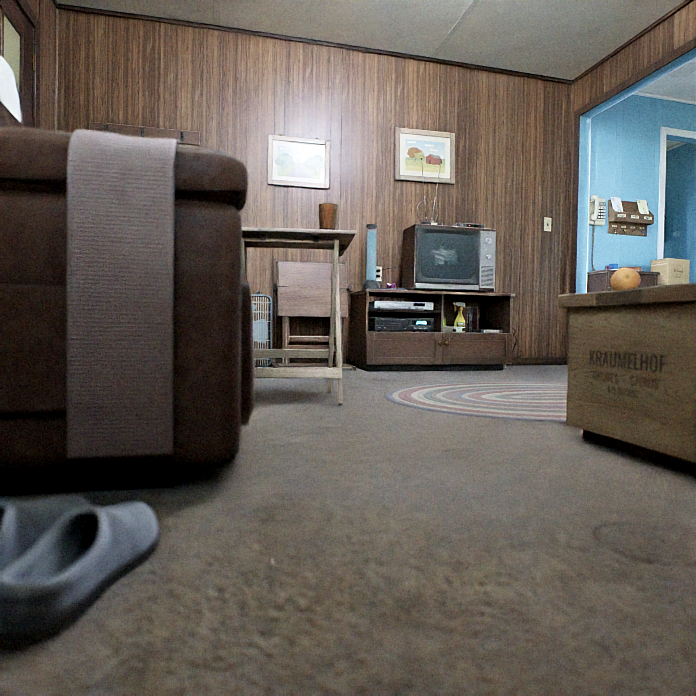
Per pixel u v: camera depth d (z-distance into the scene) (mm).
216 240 826
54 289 753
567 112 4082
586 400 1277
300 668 420
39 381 753
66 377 762
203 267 822
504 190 3972
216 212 827
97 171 755
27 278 757
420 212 3811
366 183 3701
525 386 2505
